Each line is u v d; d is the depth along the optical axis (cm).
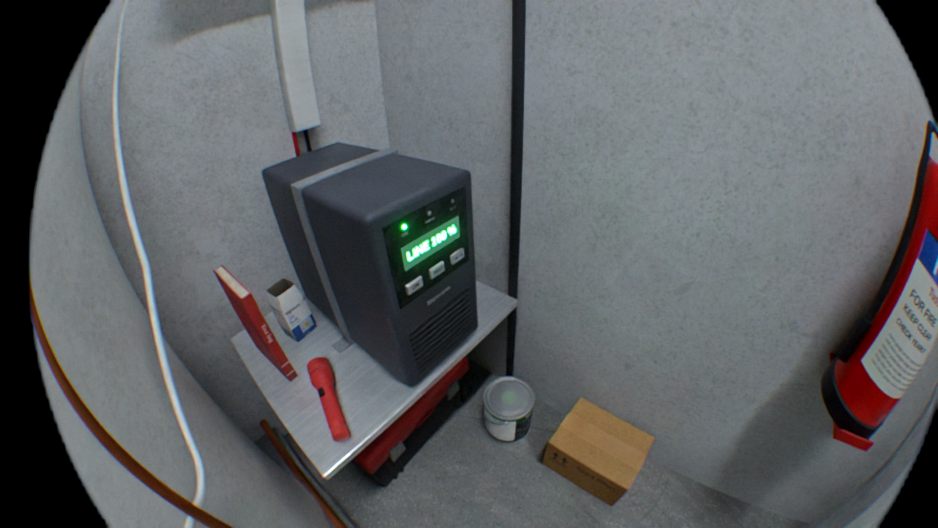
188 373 35.1
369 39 66.2
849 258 32.4
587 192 56.8
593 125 50.1
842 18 18.1
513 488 75.8
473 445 86.0
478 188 72.1
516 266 71.6
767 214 39.2
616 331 67.2
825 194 32.1
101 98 24.7
